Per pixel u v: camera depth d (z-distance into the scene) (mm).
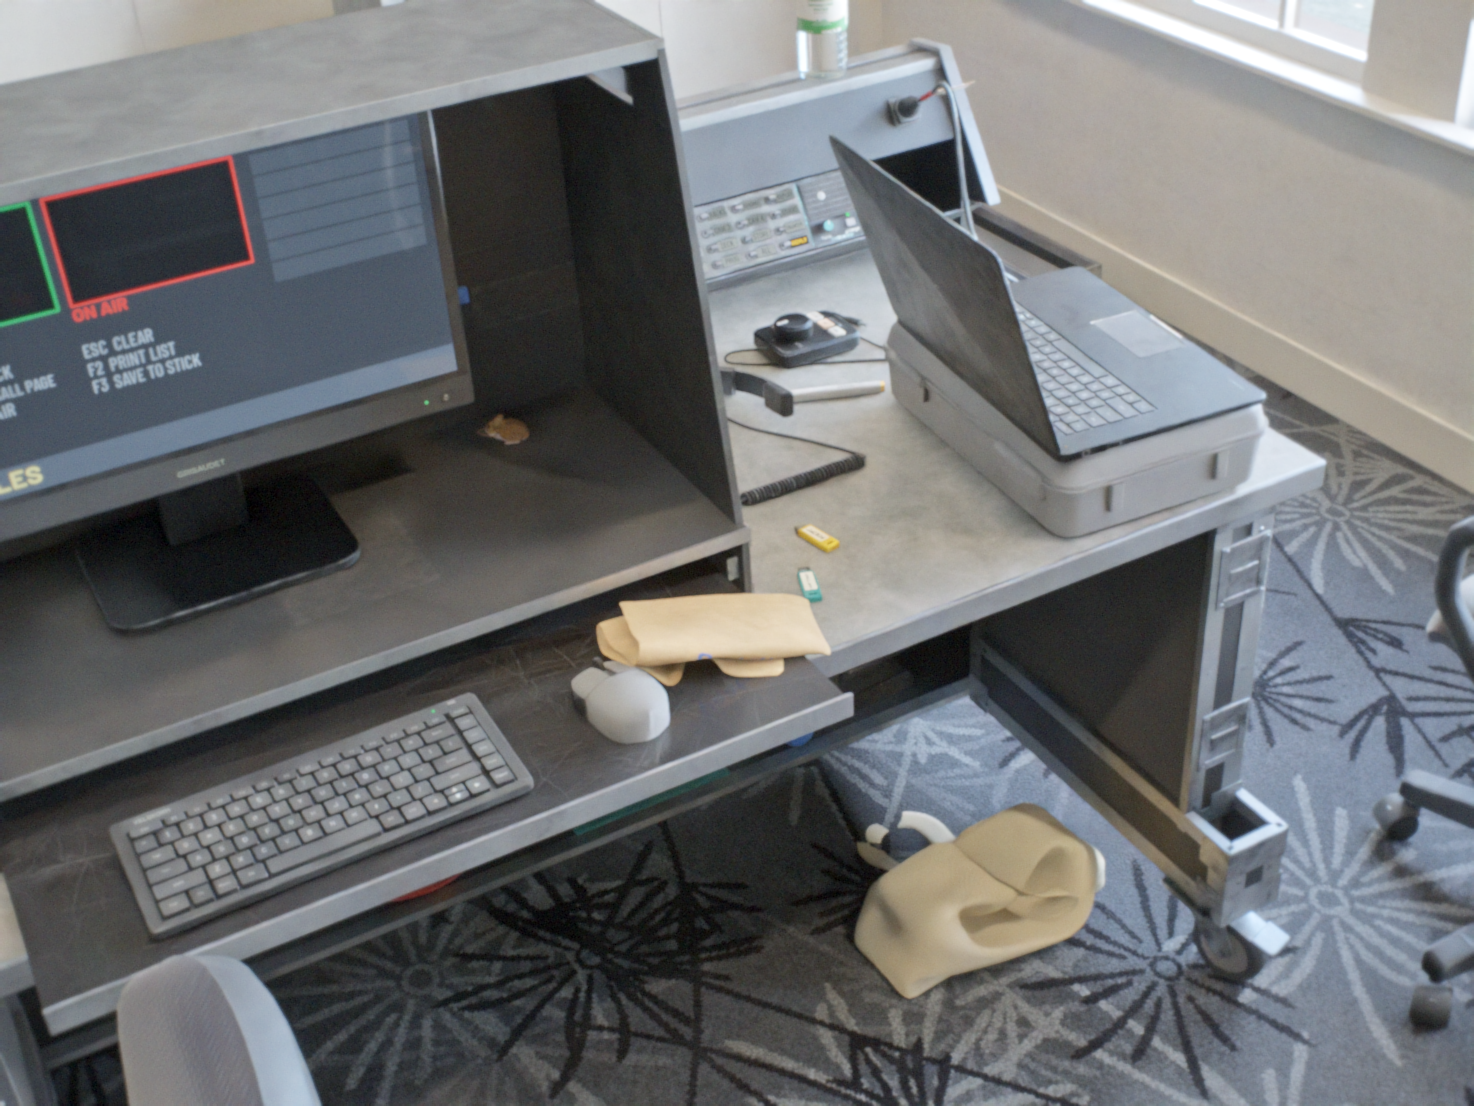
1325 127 3298
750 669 1625
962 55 4255
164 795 1526
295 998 2379
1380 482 3285
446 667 1656
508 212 1839
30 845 1483
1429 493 3246
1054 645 2386
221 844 1442
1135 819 2320
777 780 2689
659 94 1581
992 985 2331
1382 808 2505
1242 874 2184
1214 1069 2199
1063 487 1785
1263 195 3498
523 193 1837
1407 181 3165
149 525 1766
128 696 1556
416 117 1596
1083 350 1935
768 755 2521
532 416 1933
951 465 1974
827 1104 2187
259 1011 999
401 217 1633
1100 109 3860
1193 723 2136
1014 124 4155
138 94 1510
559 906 2494
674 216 1633
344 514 1786
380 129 1585
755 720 1567
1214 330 3733
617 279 1807
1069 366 1907
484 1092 2231
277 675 1569
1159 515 1868
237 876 1415
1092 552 1822
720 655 1601
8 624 1657
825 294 2350
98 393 1572
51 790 1540
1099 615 2267
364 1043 2308
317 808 1472
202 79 1534
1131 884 2469
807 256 2296
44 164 1383
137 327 1562
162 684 1567
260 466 1837
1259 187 3501
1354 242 3323
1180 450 1824
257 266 1589
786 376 2167
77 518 1620
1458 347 3179
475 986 2379
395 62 1544
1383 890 2434
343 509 1794
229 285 1585
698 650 1596
